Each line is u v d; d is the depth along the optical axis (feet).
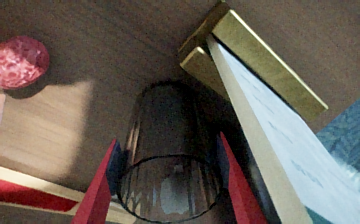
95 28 0.627
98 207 0.406
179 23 0.637
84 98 0.736
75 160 0.869
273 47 0.694
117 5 0.602
